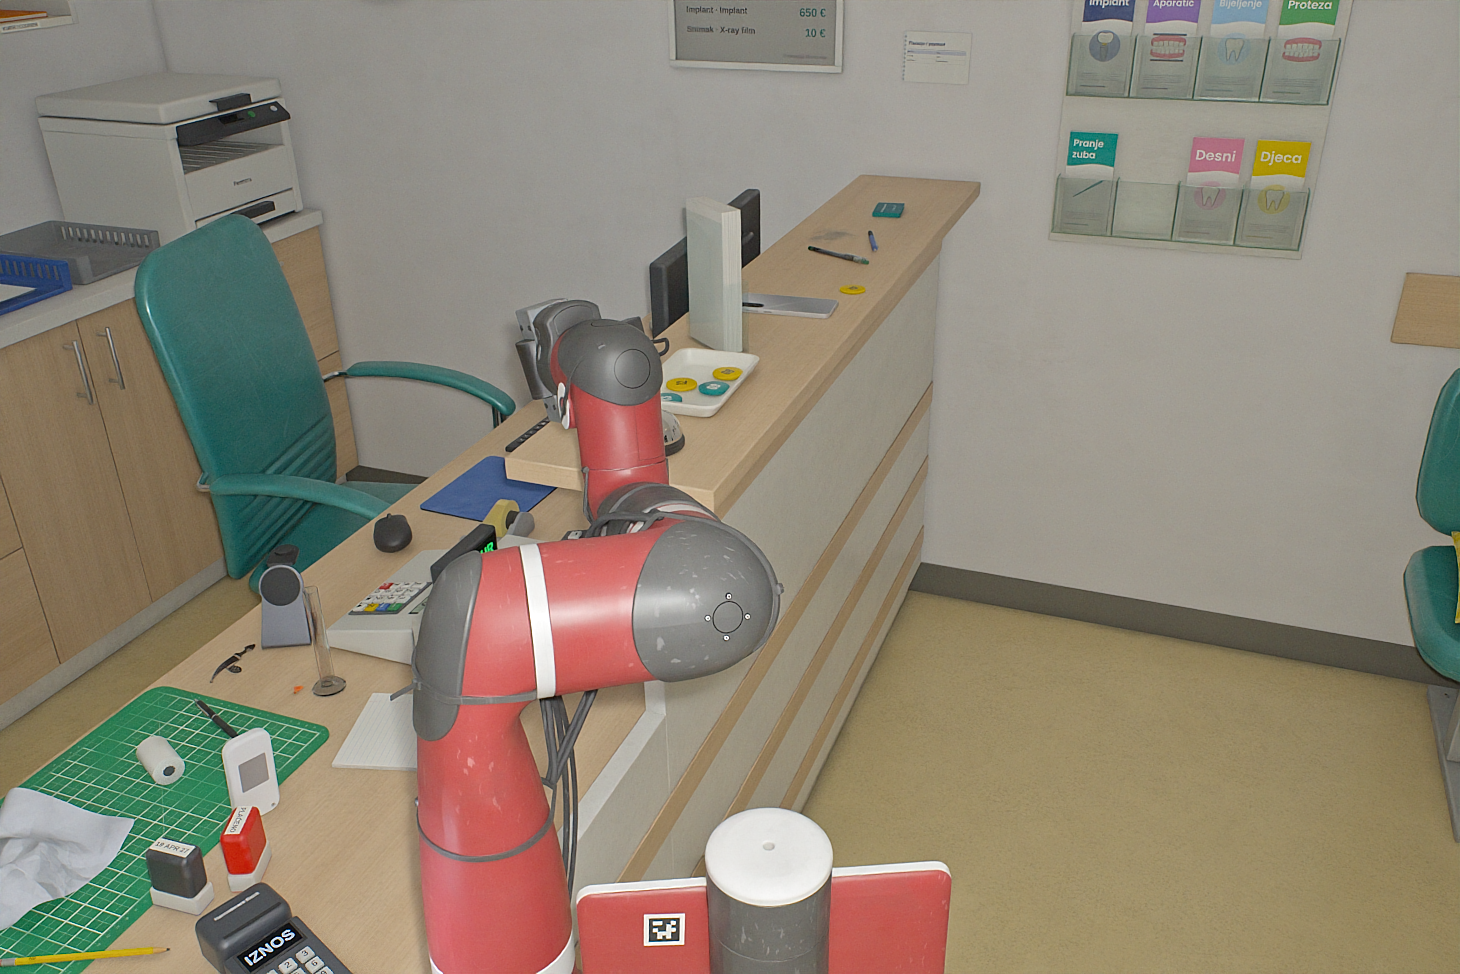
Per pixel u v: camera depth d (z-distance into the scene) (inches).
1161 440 113.82
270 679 67.69
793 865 30.42
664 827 66.11
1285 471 110.90
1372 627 114.17
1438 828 97.57
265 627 69.98
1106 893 92.00
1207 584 118.24
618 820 60.22
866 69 109.16
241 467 97.87
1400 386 104.34
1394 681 114.74
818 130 113.08
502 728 31.70
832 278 85.00
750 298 80.50
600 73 118.48
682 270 83.07
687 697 66.90
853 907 33.05
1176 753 106.10
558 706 37.34
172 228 121.39
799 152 114.62
